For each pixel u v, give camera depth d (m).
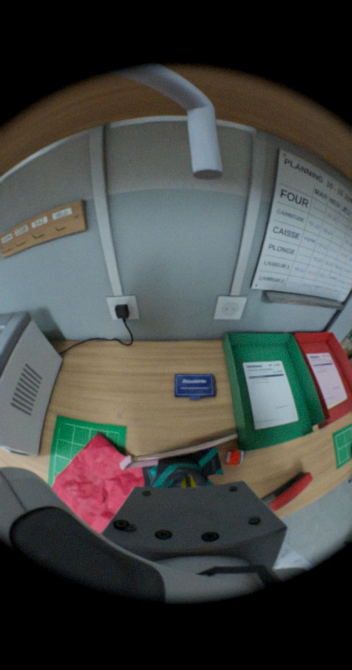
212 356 0.518
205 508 0.058
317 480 0.217
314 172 0.146
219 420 0.384
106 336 0.548
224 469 0.296
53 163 0.144
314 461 0.261
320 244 0.279
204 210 0.270
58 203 0.221
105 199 0.230
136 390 0.439
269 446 0.320
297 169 0.157
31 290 0.378
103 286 0.400
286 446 0.313
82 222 0.255
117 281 0.377
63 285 0.383
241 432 0.327
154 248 0.333
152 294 0.427
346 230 0.224
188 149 0.171
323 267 0.326
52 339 0.555
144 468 0.283
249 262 0.356
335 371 0.445
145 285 0.406
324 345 0.537
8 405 0.222
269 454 0.307
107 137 0.133
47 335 0.537
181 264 0.365
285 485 0.233
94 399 0.413
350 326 0.534
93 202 0.239
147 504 0.063
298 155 0.134
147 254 0.343
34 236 0.226
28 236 0.244
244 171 0.197
